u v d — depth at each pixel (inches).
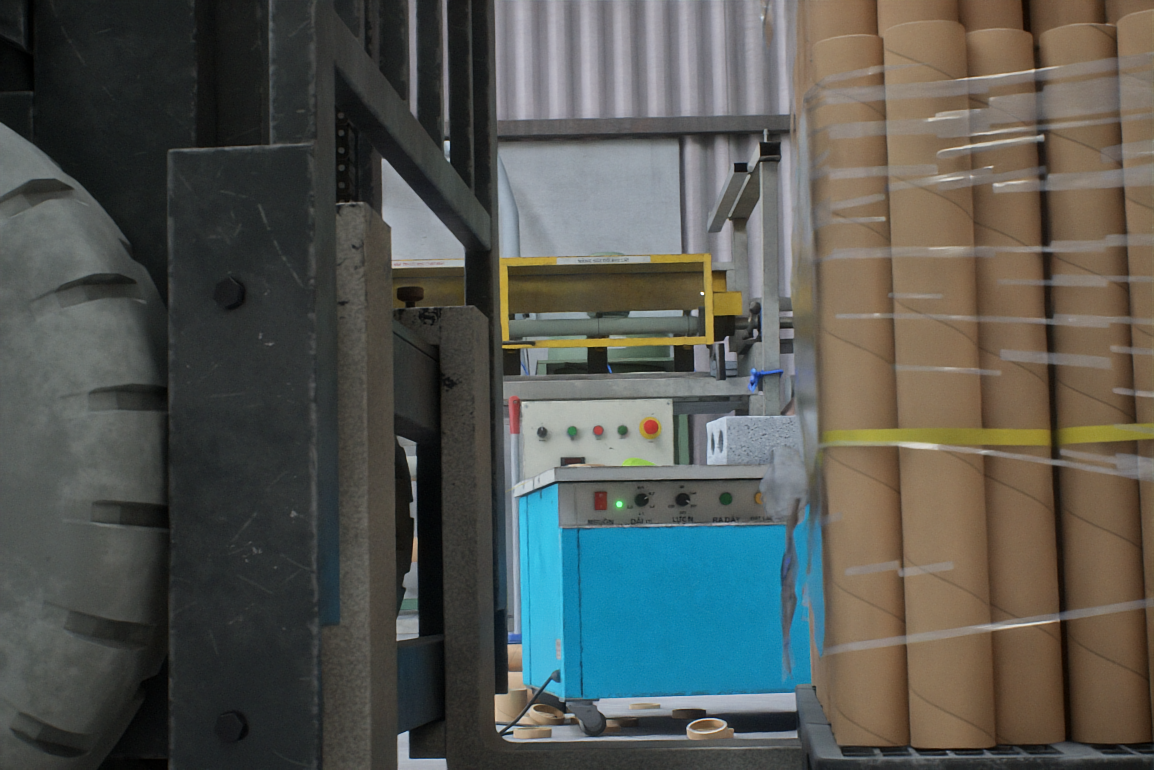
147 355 58.64
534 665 145.56
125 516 57.44
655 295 235.21
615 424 214.44
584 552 130.94
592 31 292.41
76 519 56.66
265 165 58.72
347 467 64.18
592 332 226.51
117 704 59.01
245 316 58.33
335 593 59.68
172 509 57.98
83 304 57.50
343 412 64.37
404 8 75.90
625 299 235.13
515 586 203.84
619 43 292.55
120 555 56.89
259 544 57.64
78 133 66.97
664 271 234.07
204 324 58.43
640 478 131.66
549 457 214.02
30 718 56.54
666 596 131.42
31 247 57.59
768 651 132.00
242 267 58.49
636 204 289.79
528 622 147.99
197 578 57.71
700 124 289.06
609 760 86.65
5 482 56.93
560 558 131.03
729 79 291.89
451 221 89.55
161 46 67.00
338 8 67.08
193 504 57.93
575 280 235.29
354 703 63.42
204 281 58.55
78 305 57.49
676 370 234.94
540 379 218.17
